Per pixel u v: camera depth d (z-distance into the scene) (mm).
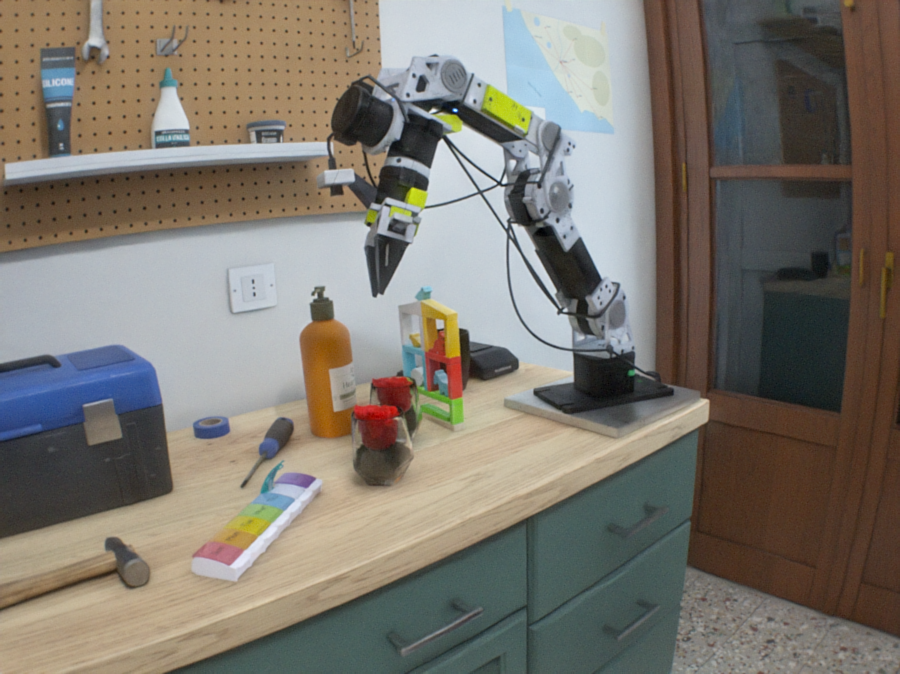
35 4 794
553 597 881
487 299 1521
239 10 1019
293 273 1195
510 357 1322
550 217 909
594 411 1012
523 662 862
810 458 1685
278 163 1120
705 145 1762
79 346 957
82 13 846
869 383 1496
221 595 579
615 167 1774
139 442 772
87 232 922
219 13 997
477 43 1398
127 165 861
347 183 746
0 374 750
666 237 1907
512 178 925
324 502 781
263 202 1113
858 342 1515
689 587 1956
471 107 799
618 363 1041
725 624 1734
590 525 911
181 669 534
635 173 1840
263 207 1114
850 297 1526
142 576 586
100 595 566
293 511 724
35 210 861
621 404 1033
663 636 1143
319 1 1113
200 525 724
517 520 785
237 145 968
